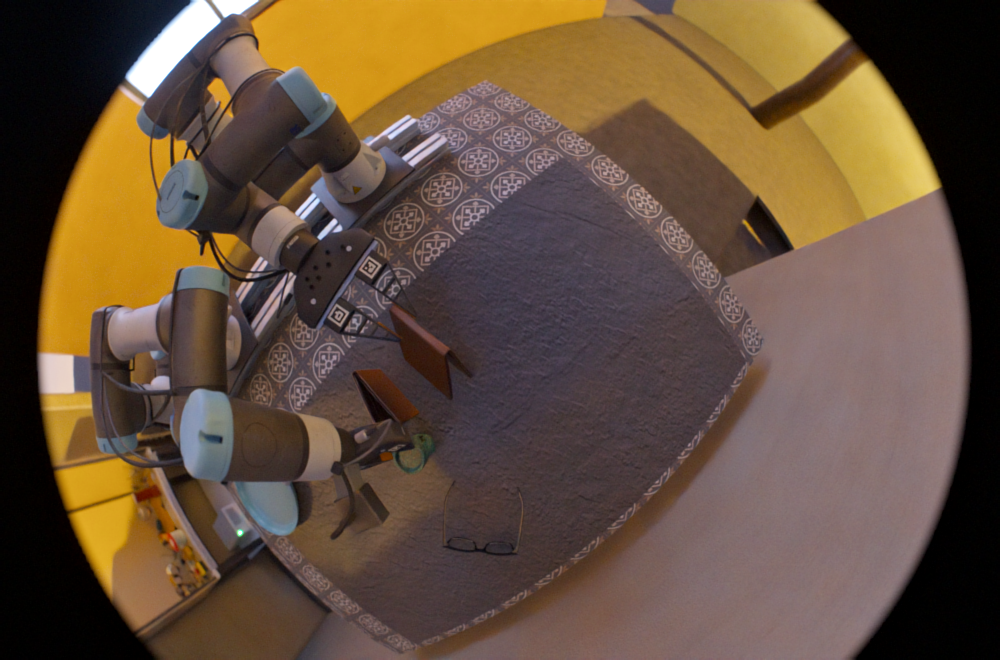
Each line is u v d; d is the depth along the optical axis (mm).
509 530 460
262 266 442
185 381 127
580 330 476
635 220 487
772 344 551
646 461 465
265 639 642
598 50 1501
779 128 1501
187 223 112
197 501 1023
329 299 254
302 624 1003
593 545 458
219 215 146
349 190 409
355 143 344
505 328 476
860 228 299
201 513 991
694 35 1588
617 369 473
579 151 495
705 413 469
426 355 292
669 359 474
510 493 463
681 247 485
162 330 117
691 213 1416
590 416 470
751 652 99
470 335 476
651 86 1478
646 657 216
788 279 622
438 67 1478
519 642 412
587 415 470
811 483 229
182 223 107
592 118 1447
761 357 567
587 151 495
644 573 394
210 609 475
